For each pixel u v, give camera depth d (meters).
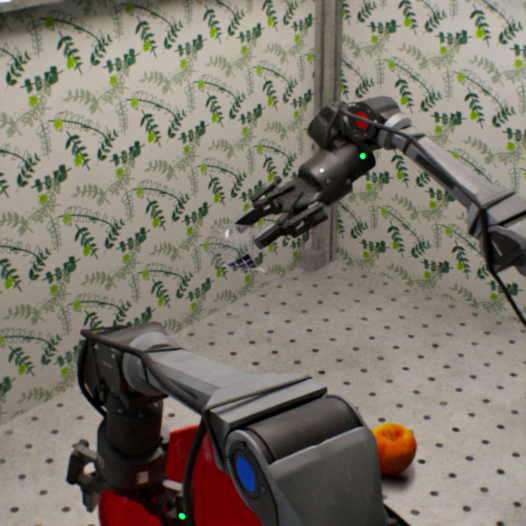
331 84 1.676
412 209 1.695
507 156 1.518
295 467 0.533
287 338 1.570
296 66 1.638
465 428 1.318
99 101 1.292
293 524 0.528
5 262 1.240
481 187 1.115
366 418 1.345
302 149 1.730
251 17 1.500
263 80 1.575
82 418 1.349
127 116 1.345
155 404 0.835
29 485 1.189
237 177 1.598
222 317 1.641
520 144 1.492
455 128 1.568
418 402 1.384
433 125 1.597
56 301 1.340
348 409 0.575
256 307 1.678
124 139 1.355
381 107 1.193
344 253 1.851
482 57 1.480
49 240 1.294
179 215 1.506
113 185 1.365
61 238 1.312
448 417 1.345
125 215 1.405
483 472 1.219
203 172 1.522
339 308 1.675
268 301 1.701
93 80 1.270
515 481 1.199
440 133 1.593
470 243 1.634
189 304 1.595
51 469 1.223
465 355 1.515
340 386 1.427
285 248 1.781
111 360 0.772
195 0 1.383
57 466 1.230
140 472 0.854
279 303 1.693
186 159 1.479
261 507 0.547
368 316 1.646
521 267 1.066
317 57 1.667
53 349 1.363
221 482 1.091
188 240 1.543
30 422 1.327
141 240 1.450
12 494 1.169
